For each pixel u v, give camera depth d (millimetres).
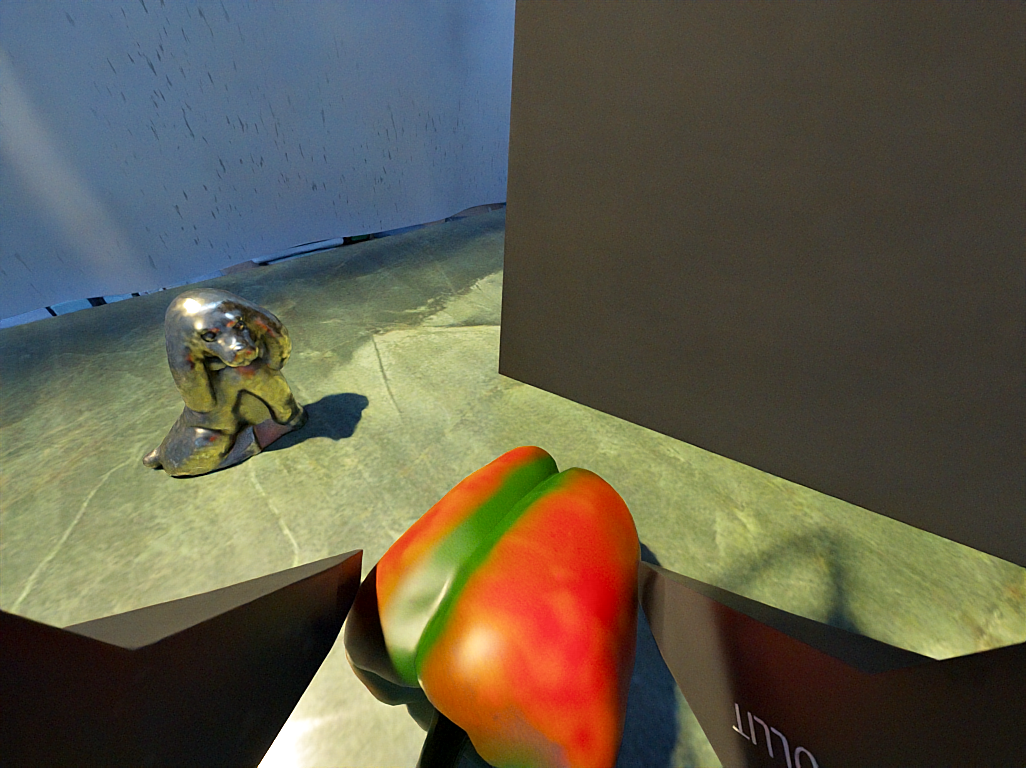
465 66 408
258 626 58
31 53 207
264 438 185
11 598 131
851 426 159
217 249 321
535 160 152
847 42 98
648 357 183
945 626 142
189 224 298
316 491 169
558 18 122
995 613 147
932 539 170
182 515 157
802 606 144
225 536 152
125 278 282
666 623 81
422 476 179
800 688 51
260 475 174
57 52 214
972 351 125
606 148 138
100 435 186
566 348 203
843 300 133
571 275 175
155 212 277
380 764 105
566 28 123
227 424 169
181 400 207
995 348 122
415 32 343
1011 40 88
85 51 223
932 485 158
